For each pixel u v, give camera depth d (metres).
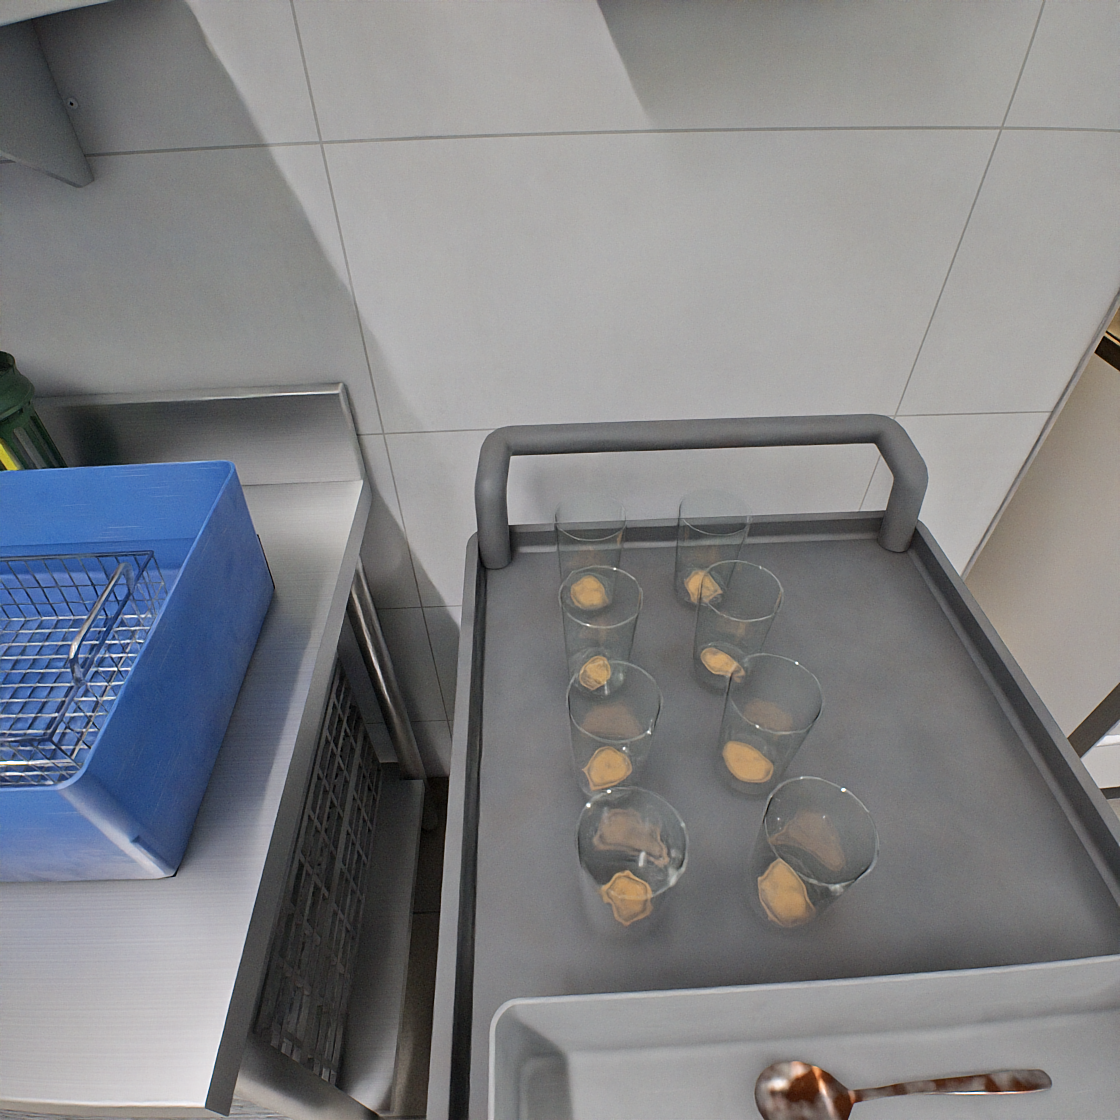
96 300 0.650
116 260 0.624
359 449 0.777
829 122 0.569
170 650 0.453
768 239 0.637
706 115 0.563
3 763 0.450
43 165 0.511
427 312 0.674
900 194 0.612
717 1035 0.379
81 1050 0.386
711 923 0.443
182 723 0.468
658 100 0.554
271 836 0.482
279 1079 0.522
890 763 0.525
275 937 0.693
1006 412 0.782
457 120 0.559
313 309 0.667
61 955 0.425
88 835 0.396
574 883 0.464
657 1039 0.379
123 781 0.395
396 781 1.184
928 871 0.464
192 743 0.483
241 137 0.560
